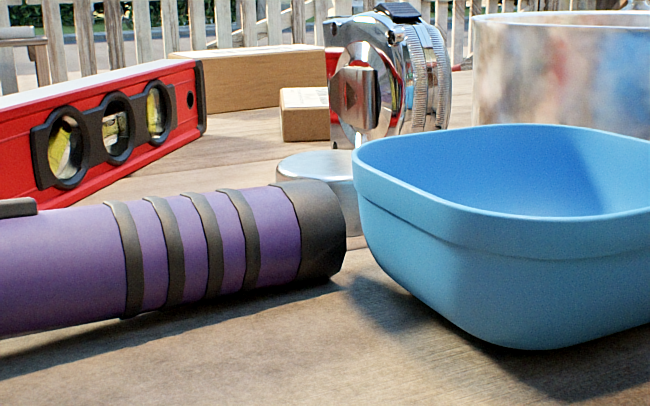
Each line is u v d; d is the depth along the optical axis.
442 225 0.167
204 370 0.179
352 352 0.186
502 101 0.351
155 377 0.176
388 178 0.187
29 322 0.178
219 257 0.199
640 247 0.159
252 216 0.207
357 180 0.206
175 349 0.190
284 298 0.220
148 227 0.192
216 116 0.539
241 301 0.218
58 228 0.182
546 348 0.173
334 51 0.375
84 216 0.189
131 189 0.344
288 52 0.567
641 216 0.156
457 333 0.195
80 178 0.327
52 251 0.178
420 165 0.243
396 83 0.329
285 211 0.214
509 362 0.180
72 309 0.182
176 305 0.202
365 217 0.208
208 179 0.359
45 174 0.301
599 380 0.170
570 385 0.168
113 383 0.173
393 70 0.329
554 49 0.315
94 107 0.339
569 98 0.316
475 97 0.387
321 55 0.583
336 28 0.373
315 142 0.440
